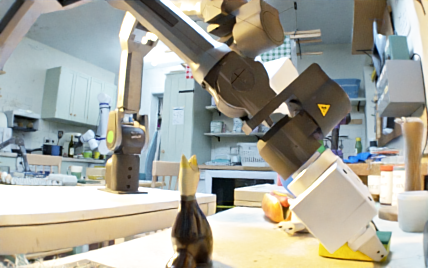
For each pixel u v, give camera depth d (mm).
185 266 258
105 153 3496
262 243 391
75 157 3922
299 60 3804
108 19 3234
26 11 352
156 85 4974
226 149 3996
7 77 3317
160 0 344
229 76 323
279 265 295
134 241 372
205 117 3956
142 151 705
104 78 5100
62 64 4215
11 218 300
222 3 457
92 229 414
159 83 4956
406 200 406
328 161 310
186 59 356
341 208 261
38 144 3820
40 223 337
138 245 354
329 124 331
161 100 5245
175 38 340
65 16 3089
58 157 2612
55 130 4111
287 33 2659
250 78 323
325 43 3670
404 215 410
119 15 3147
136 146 683
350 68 3543
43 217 342
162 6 344
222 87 322
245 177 1925
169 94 3771
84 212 402
